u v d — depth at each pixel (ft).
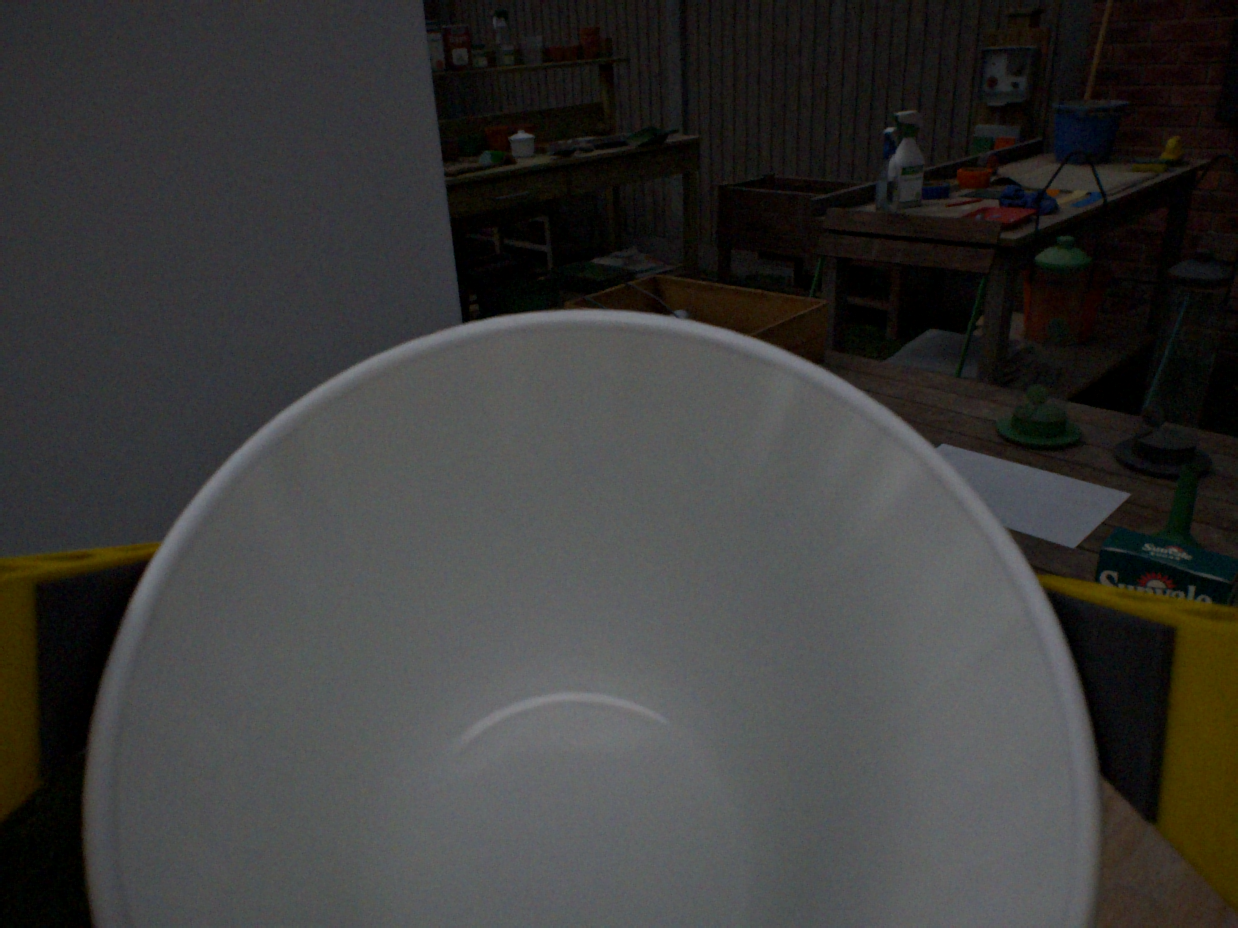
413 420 0.345
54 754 0.241
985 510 0.296
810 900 0.456
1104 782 1.738
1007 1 12.667
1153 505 3.748
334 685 0.431
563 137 14.487
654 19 17.027
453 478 0.391
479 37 20.658
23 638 0.231
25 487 2.366
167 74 2.325
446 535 0.426
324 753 0.442
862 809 0.421
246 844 0.351
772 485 0.380
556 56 13.634
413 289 2.961
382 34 2.666
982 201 8.699
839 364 5.493
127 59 2.258
